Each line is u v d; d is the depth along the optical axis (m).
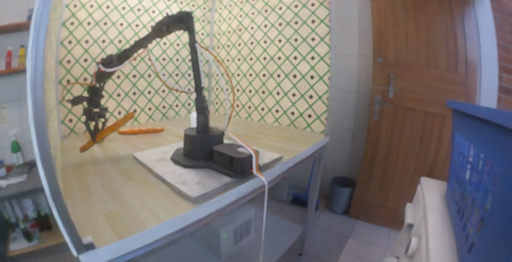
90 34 0.788
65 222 0.190
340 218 1.609
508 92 0.624
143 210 0.366
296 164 0.803
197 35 1.365
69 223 0.195
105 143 0.750
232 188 0.494
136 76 1.080
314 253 1.224
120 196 0.399
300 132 1.079
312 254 1.216
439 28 0.925
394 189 1.338
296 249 1.280
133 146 0.745
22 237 0.601
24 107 0.849
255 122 1.296
